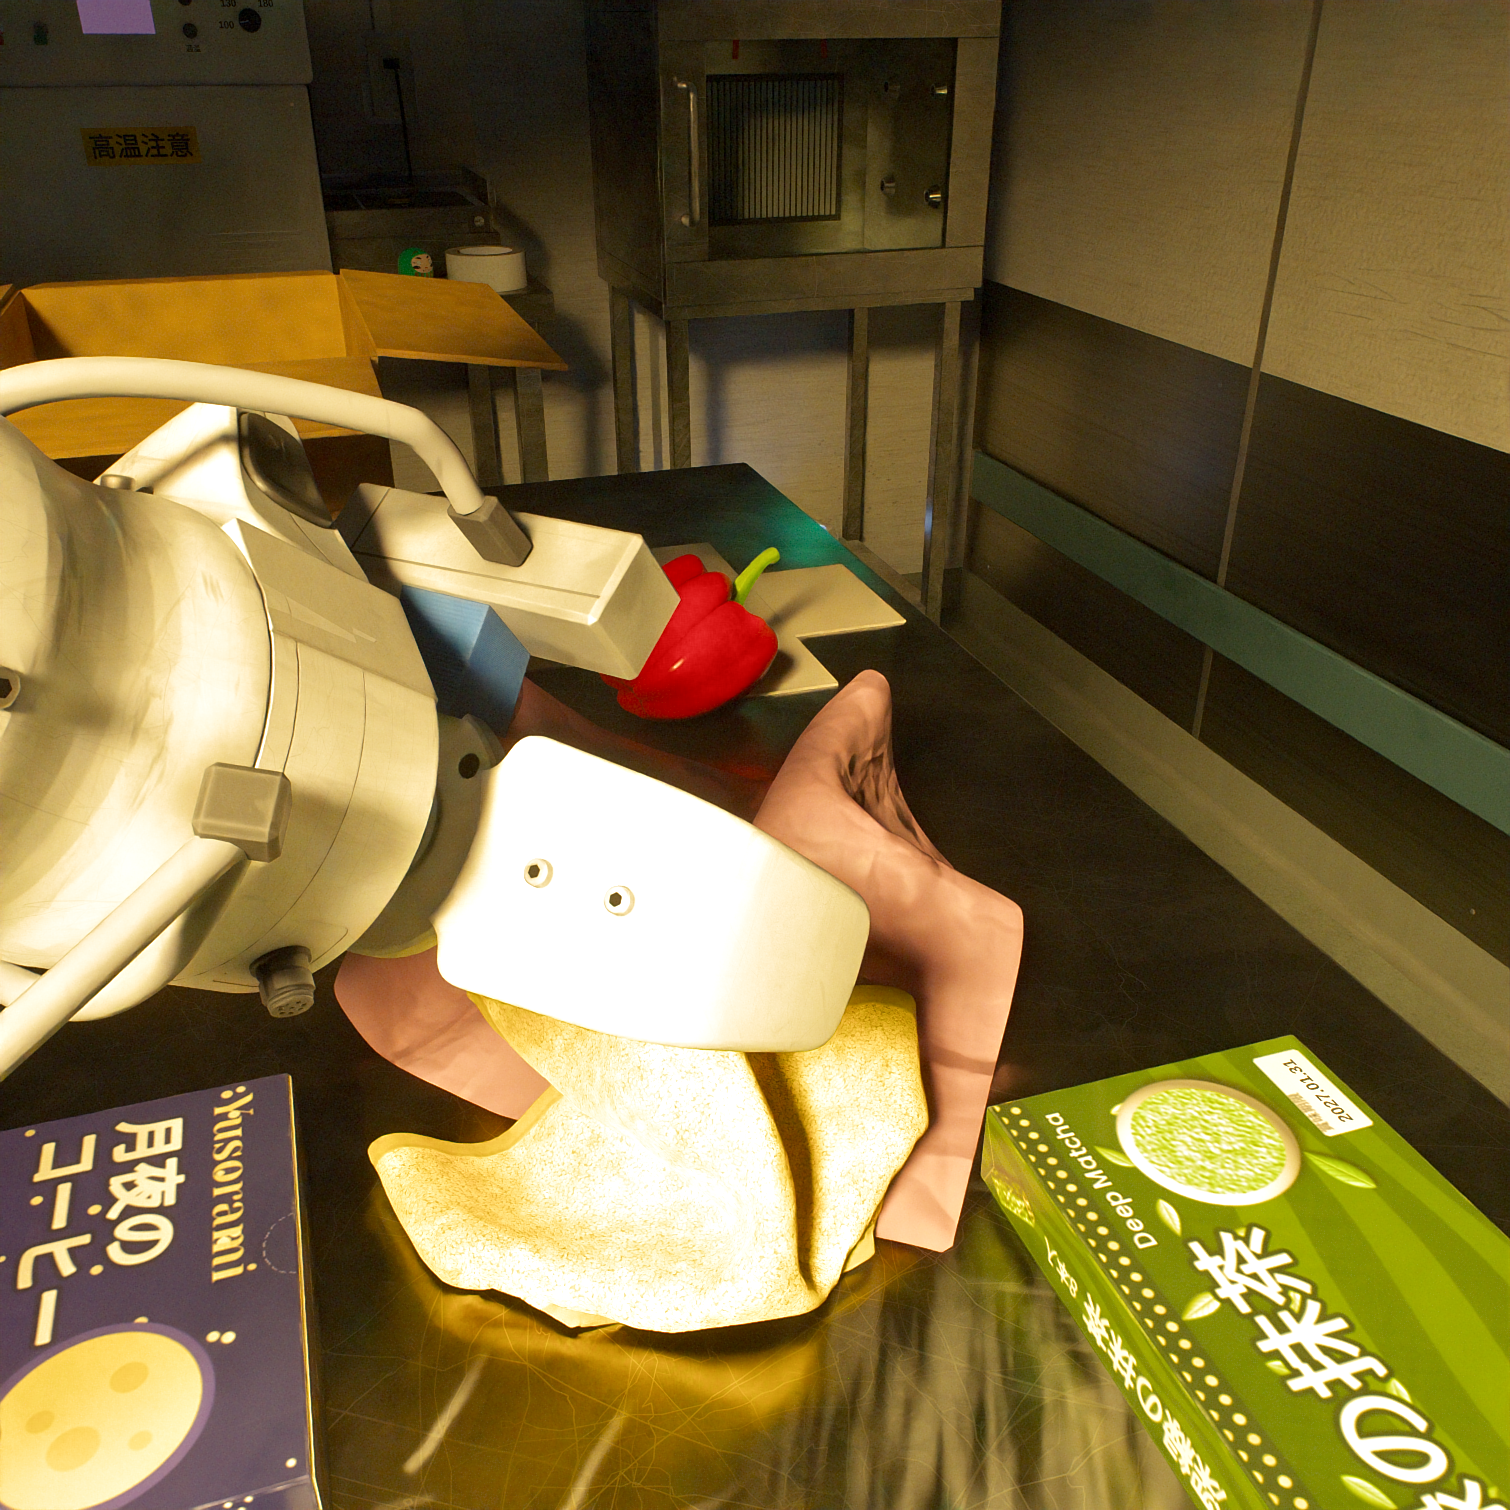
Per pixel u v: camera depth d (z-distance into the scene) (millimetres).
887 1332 410
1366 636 1969
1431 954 1942
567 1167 454
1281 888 2165
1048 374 2675
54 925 230
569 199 2542
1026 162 2639
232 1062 517
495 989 292
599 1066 432
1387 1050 521
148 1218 397
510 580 316
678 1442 378
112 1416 341
